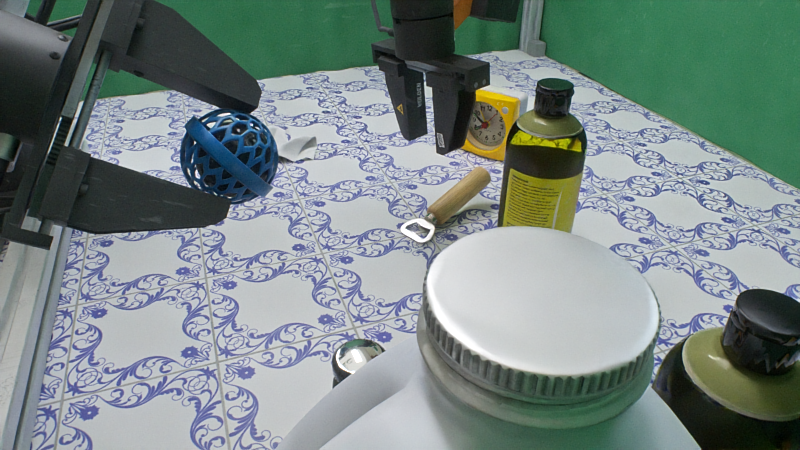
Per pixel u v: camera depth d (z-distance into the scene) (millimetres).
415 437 92
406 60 530
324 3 1033
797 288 551
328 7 1037
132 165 772
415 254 601
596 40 1030
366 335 501
